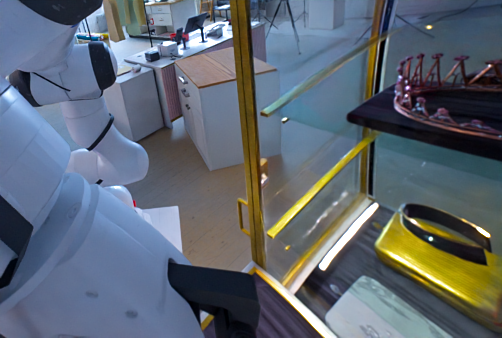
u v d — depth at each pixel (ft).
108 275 0.408
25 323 0.465
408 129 1.288
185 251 5.921
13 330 0.483
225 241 5.930
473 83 1.610
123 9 16.366
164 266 0.488
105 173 2.431
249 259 5.468
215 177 7.715
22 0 0.538
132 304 0.414
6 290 0.404
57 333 0.459
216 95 7.213
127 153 2.424
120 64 11.141
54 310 0.435
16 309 0.454
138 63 10.577
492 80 1.582
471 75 1.612
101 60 1.806
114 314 0.421
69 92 1.843
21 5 0.547
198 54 10.253
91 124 2.247
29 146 0.409
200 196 7.214
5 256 0.335
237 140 7.721
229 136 7.654
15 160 0.384
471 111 1.356
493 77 1.582
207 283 0.481
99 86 1.868
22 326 0.471
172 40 11.703
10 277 0.369
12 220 0.344
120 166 2.397
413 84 1.593
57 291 0.418
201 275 0.493
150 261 0.468
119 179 2.439
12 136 0.395
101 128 2.302
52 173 0.419
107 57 1.825
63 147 0.476
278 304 2.047
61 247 0.413
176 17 21.364
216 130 7.554
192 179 7.827
